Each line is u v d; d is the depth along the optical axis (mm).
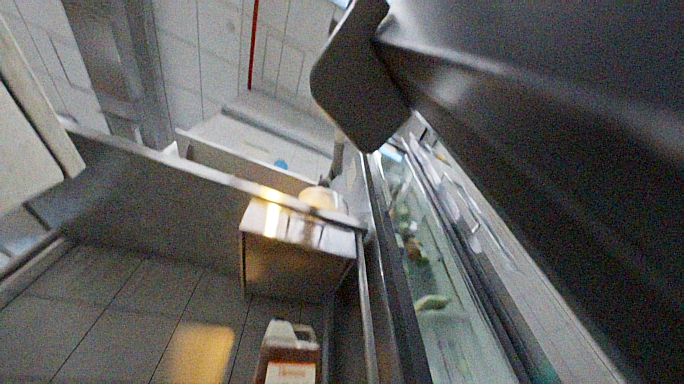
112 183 512
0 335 414
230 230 699
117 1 1584
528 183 102
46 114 215
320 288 820
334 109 464
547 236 113
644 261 50
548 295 926
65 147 244
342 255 653
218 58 2190
